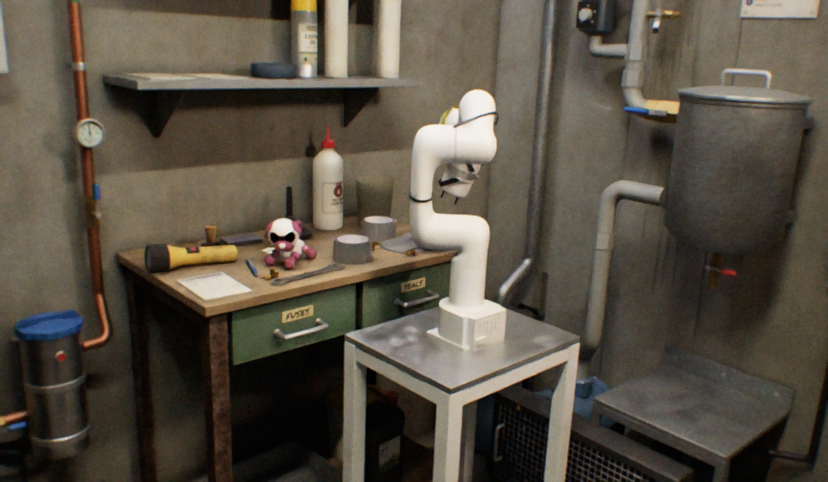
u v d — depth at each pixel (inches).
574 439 81.11
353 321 69.41
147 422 76.07
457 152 60.36
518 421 86.07
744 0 74.42
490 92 100.63
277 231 66.53
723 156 65.61
